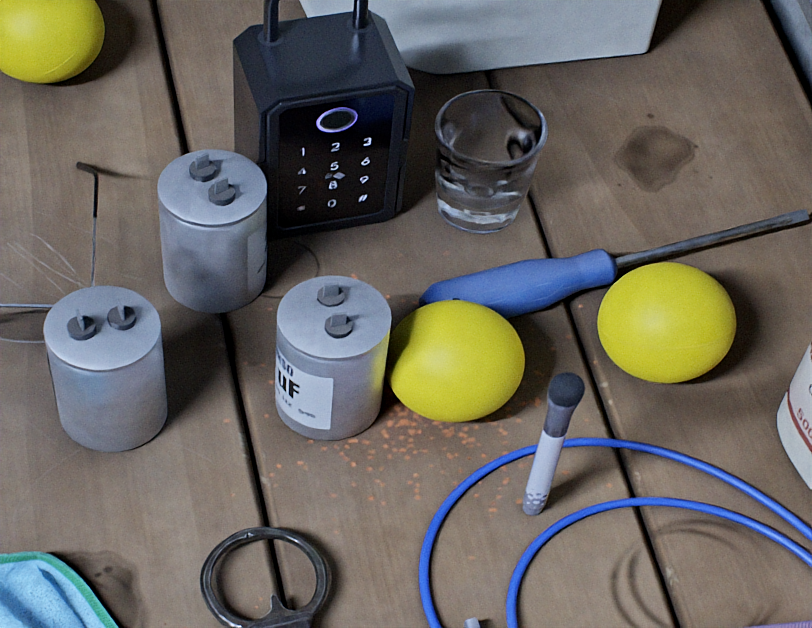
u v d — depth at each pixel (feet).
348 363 2.863
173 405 3.097
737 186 3.443
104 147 3.409
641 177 3.442
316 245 3.307
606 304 3.091
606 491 3.050
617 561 2.976
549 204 3.392
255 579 2.921
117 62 3.531
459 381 2.949
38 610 2.824
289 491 3.015
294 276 3.265
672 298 3.025
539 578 2.951
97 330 2.841
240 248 3.058
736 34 3.669
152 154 3.406
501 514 3.014
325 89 2.985
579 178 3.432
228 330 3.206
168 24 3.599
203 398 3.108
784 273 3.332
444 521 3.000
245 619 2.880
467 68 3.545
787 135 3.523
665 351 3.030
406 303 3.245
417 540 2.977
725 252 3.352
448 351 2.946
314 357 2.848
